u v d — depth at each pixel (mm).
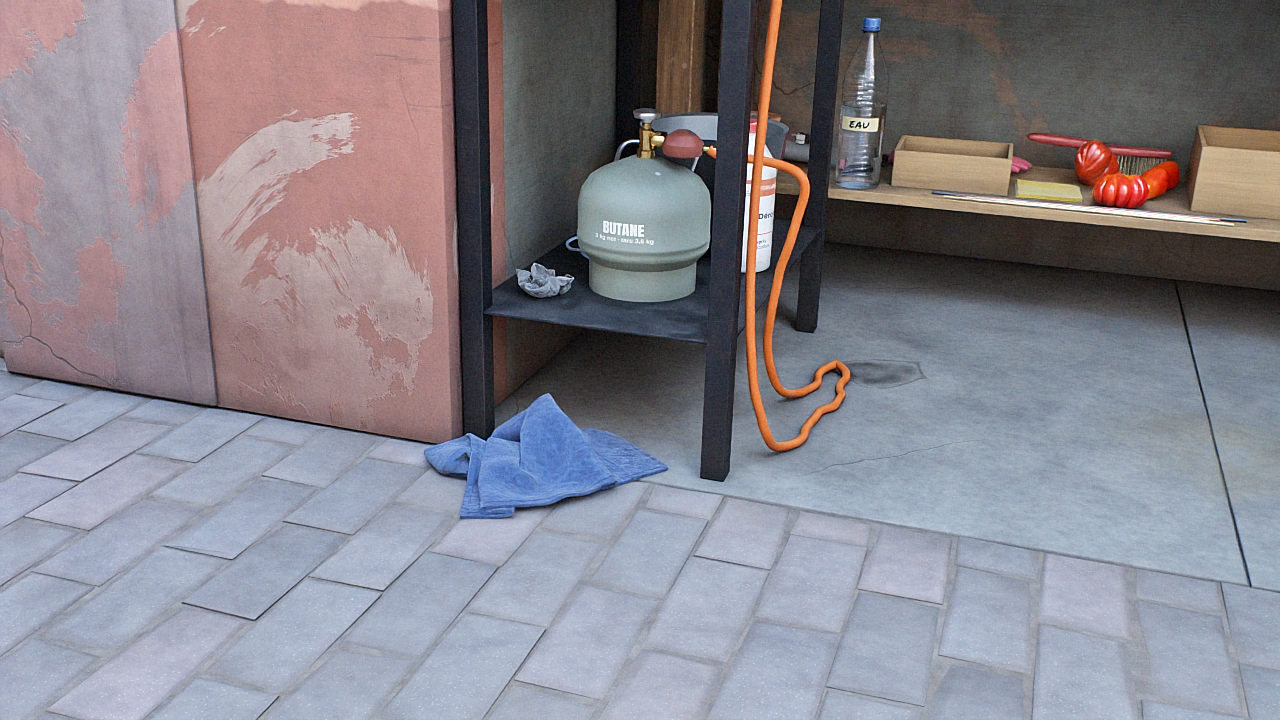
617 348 2227
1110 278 2716
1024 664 1353
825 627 1411
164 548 1533
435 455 1751
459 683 1291
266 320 1855
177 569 1487
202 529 1577
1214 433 1948
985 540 1611
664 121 2191
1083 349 2288
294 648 1343
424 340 1779
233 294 1858
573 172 2149
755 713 1258
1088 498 1724
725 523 1631
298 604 1422
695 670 1324
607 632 1387
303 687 1280
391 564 1509
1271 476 1807
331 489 1689
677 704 1268
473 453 1722
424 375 1799
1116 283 2682
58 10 1772
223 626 1379
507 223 1908
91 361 1974
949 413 1991
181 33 1735
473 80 1653
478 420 1832
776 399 2025
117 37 1756
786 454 1830
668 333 1705
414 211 1713
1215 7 2522
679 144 1783
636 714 1251
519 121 1898
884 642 1383
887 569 1531
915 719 1260
